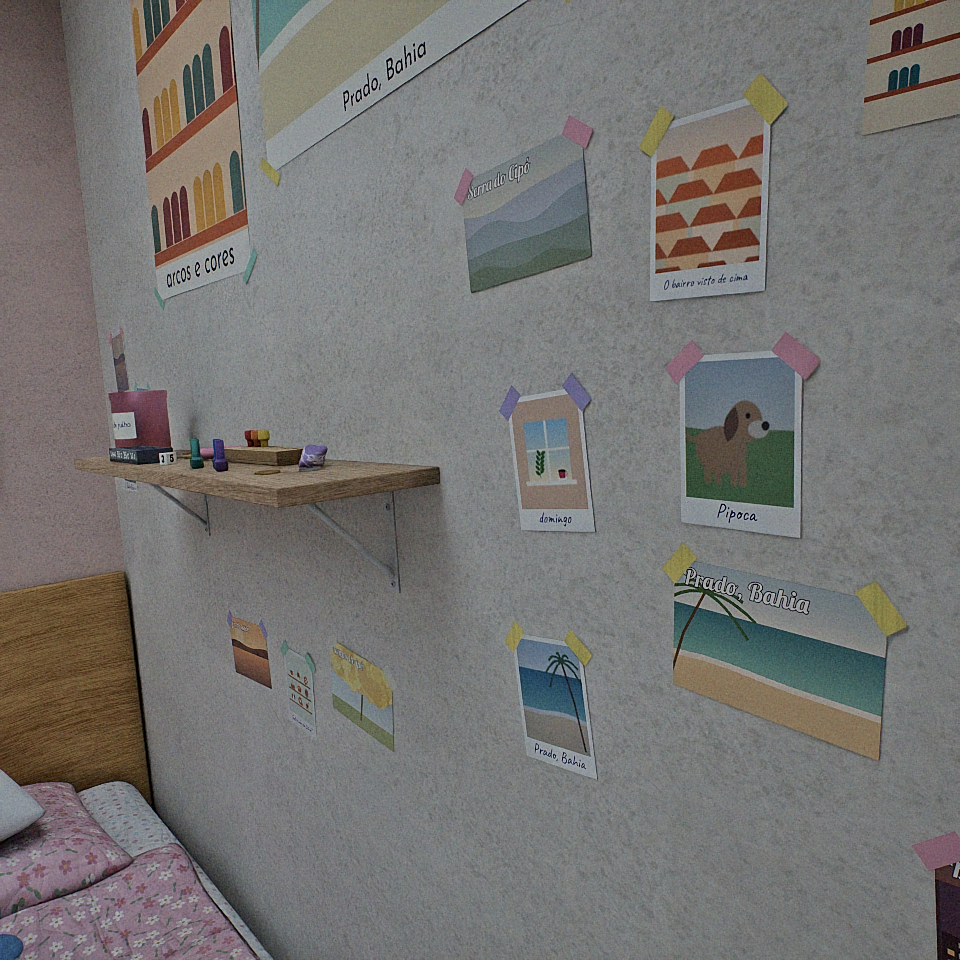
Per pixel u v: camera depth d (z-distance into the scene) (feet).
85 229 5.596
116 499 5.832
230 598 4.185
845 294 1.440
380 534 2.866
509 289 2.157
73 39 5.261
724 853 1.812
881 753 1.491
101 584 5.675
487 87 2.128
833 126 1.421
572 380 2.004
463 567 2.484
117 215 4.957
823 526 1.527
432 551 2.611
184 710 5.116
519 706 2.345
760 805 1.719
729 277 1.618
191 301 4.106
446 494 2.509
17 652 5.342
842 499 1.491
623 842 2.068
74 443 5.623
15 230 5.311
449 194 2.313
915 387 1.365
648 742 1.955
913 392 1.368
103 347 5.614
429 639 2.691
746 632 1.689
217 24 3.431
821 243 1.464
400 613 2.822
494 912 2.581
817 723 1.584
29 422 5.428
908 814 1.465
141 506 5.335
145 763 5.952
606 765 2.083
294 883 3.955
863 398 1.437
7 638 5.298
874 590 1.460
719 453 1.688
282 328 3.297
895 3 1.314
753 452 1.624
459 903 2.745
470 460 2.388
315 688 3.473
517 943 2.500
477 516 2.395
